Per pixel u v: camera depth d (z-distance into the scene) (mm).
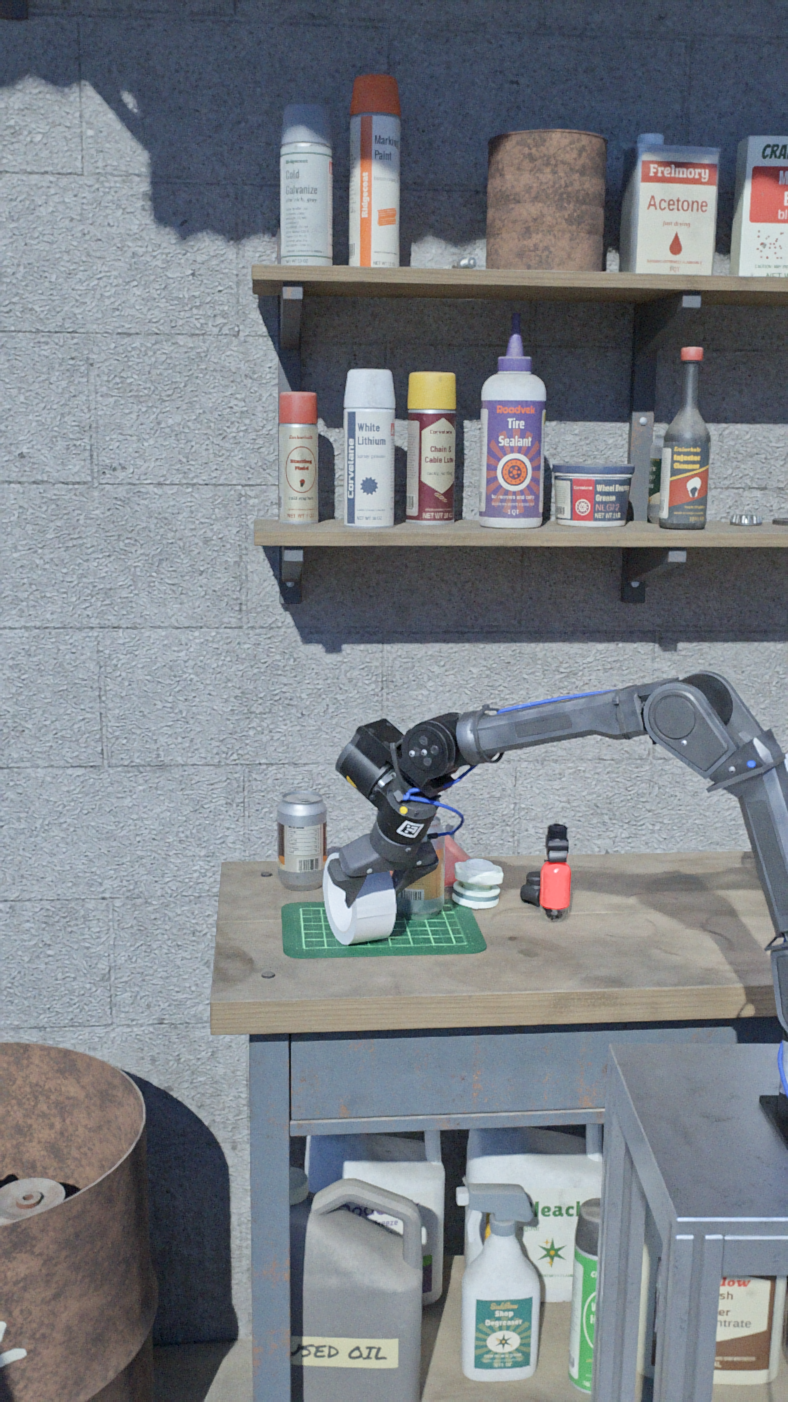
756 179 1746
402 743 1364
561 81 1793
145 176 1767
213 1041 2031
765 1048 1366
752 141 1736
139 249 1784
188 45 1738
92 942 1979
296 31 1747
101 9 1719
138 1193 1692
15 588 1860
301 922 1626
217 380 1829
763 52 1810
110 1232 1621
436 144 1794
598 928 1627
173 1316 2122
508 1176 1827
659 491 1822
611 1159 1358
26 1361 1548
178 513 1862
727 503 1936
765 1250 1081
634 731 1233
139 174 1765
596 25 1782
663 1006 1463
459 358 1855
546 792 2001
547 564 1929
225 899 1710
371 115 1673
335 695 1937
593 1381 1443
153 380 1821
